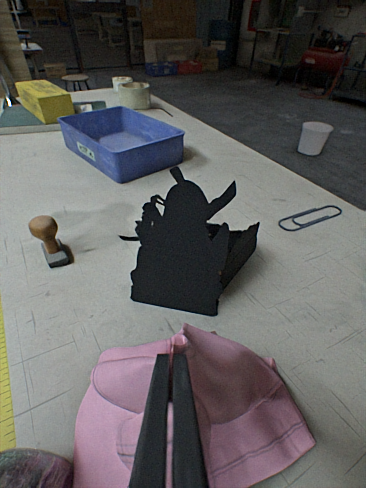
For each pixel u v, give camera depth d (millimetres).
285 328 317
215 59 5794
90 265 385
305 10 4351
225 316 328
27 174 577
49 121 744
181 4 5512
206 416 118
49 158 636
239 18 5918
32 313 325
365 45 4165
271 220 474
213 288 296
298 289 361
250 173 601
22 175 573
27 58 2879
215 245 261
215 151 685
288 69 5386
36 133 750
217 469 206
